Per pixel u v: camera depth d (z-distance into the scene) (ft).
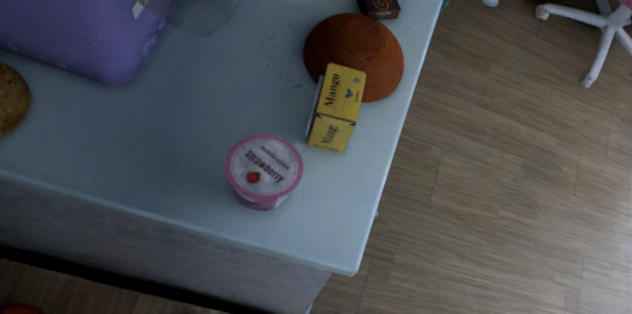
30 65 1.673
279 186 1.753
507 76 6.318
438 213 5.312
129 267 2.478
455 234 5.328
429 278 5.047
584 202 6.259
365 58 2.135
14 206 1.888
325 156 2.082
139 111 1.801
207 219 1.802
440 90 5.797
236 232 1.835
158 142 1.801
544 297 5.585
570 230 6.030
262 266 2.169
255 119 1.993
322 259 1.950
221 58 2.002
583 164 6.443
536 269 5.649
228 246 1.985
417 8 2.532
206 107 1.918
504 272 5.454
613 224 6.363
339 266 1.975
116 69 1.691
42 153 1.617
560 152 6.330
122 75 1.733
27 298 2.363
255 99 2.017
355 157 2.141
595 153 6.595
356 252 2.020
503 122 6.069
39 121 1.639
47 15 1.474
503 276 5.434
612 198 6.490
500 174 5.820
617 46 7.455
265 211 1.889
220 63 1.994
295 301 2.657
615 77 7.224
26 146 1.600
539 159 6.146
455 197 5.463
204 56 1.972
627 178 6.719
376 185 2.147
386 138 2.235
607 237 6.255
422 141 5.488
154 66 1.872
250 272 2.275
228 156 1.703
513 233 5.657
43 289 2.406
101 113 1.739
